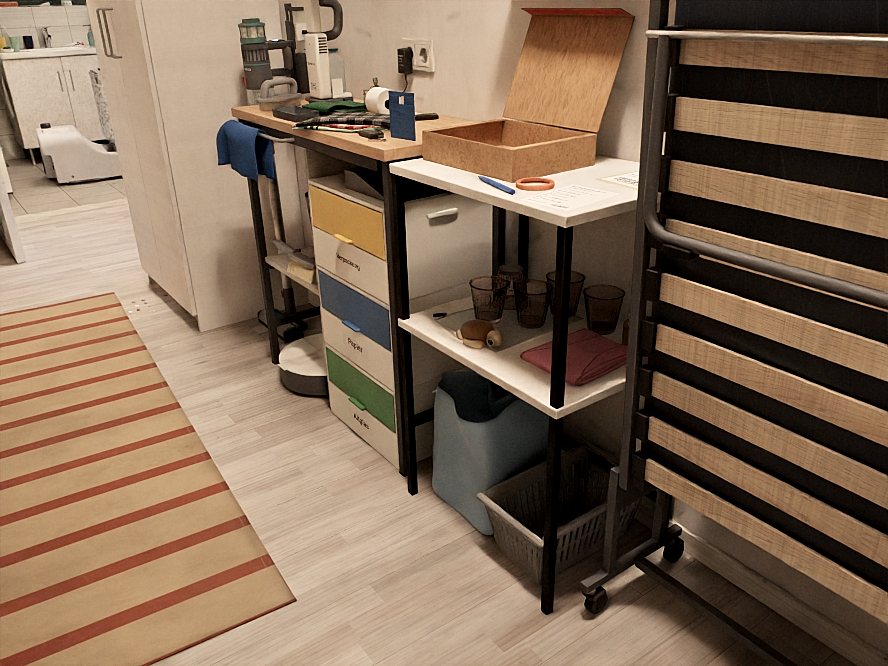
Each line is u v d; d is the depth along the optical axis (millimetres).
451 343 1592
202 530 1812
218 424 2264
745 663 1423
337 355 2155
